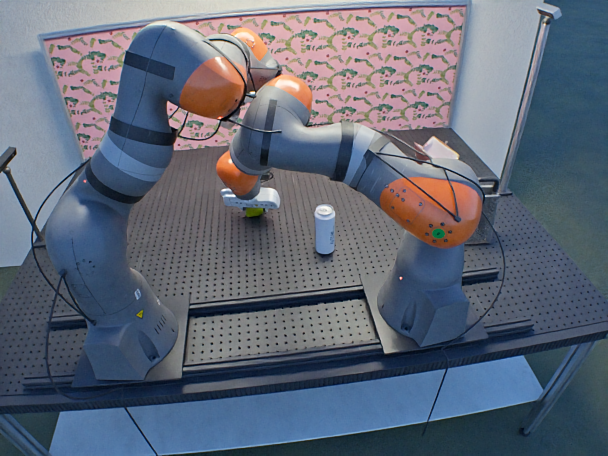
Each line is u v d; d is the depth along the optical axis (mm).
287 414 1485
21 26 1691
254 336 1131
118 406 1015
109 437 1422
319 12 1720
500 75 2015
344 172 892
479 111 2132
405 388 1546
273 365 1042
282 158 884
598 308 1139
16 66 1795
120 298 892
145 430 1445
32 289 1300
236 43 877
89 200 837
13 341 1130
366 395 1532
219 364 1028
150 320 1001
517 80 2036
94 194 836
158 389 1011
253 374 1036
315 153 876
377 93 1976
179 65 693
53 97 1907
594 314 1123
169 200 1682
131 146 743
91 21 1717
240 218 1564
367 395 1532
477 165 1806
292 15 1715
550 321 1116
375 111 2032
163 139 770
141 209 1640
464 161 1839
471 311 1118
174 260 1391
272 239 1458
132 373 967
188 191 1730
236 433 1433
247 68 915
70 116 1857
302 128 886
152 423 1467
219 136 2018
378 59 1874
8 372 1046
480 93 2069
